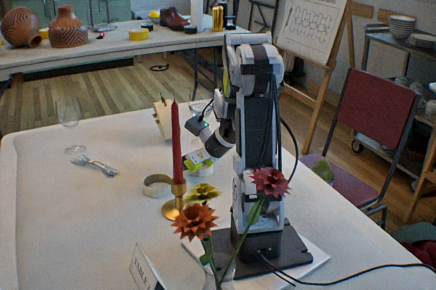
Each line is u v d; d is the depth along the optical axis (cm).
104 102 340.1
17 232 77.4
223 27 255.8
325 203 87.3
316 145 270.3
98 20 393.4
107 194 90.4
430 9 225.5
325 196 90.0
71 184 93.7
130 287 65.9
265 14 357.8
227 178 96.6
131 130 119.6
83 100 345.0
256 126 64.2
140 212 84.7
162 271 69.5
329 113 319.3
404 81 232.4
